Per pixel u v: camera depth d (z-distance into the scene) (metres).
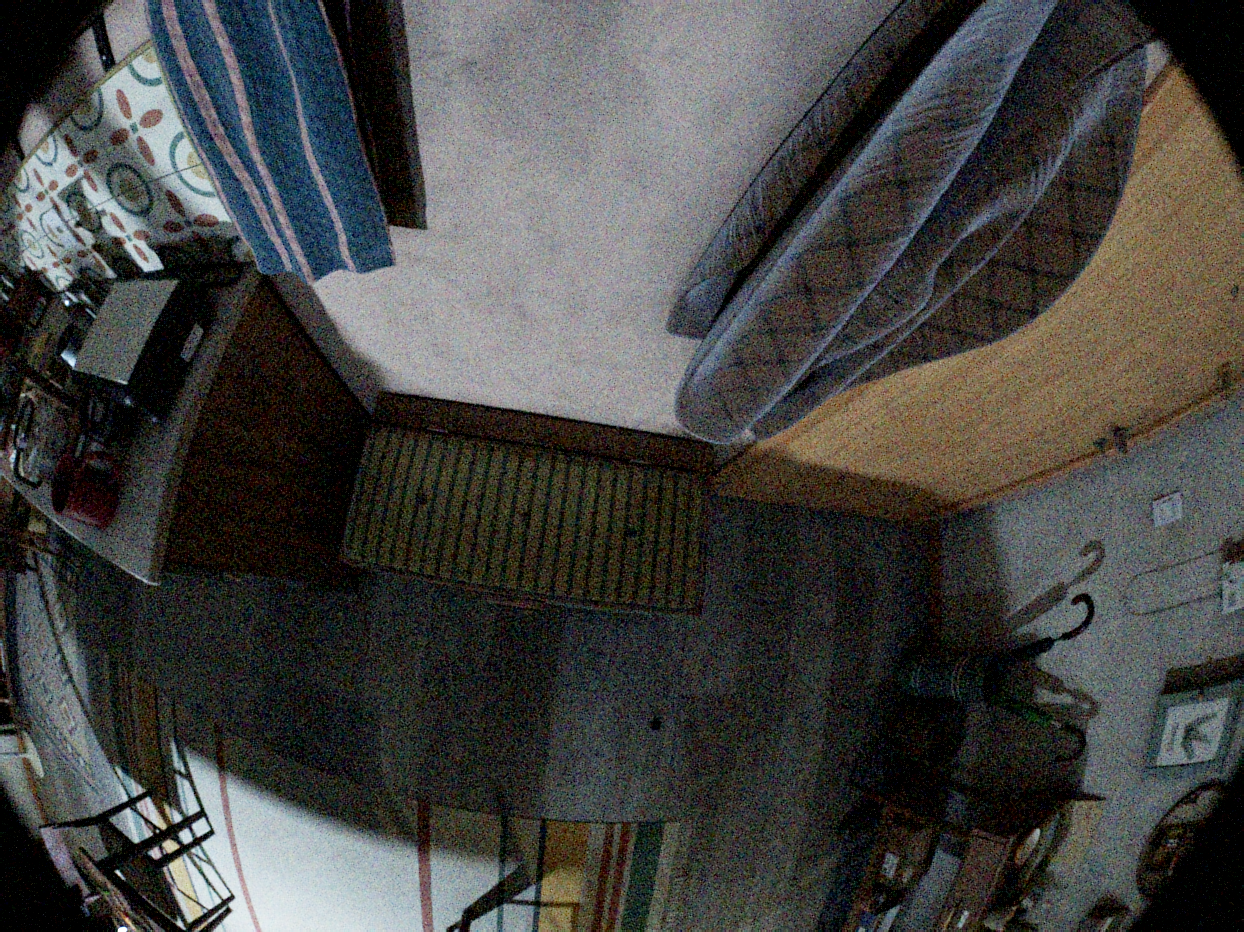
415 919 0.784
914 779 1.174
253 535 0.563
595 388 0.796
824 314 0.317
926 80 0.117
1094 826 0.306
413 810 0.947
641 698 1.187
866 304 0.317
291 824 0.814
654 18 0.202
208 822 0.688
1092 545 0.743
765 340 0.374
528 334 0.646
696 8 0.189
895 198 0.206
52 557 0.728
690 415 0.520
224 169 0.220
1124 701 0.447
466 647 1.146
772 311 0.338
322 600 1.095
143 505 0.325
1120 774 0.329
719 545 1.368
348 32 0.158
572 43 0.228
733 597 1.326
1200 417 0.324
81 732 0.524
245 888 0.613
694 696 1.212
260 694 0.949
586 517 0.854
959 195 0.186
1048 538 0.933
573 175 0.365
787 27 0.189
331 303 0.574
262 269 0.370
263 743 0.896
